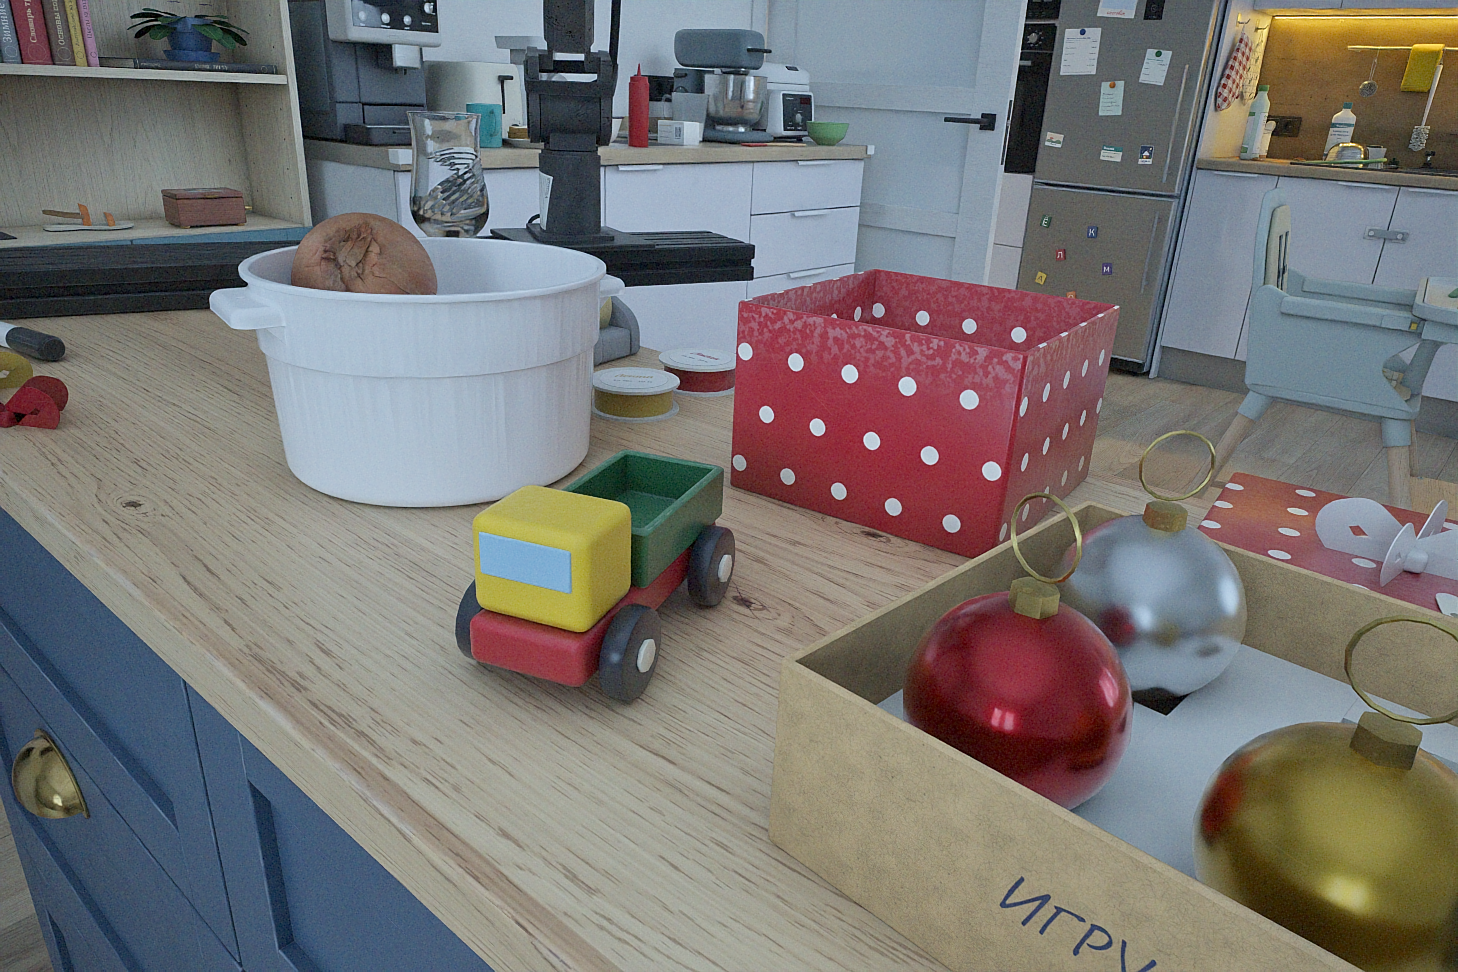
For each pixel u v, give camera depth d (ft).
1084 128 13.120
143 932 2.253
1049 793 0.780
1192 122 12.298
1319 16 12.853
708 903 0.838
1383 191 11.438
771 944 0.801
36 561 1.862
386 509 1.570
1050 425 1.544
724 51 9.855
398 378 1.467
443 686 1.120
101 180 7.066
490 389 1.518
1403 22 12.365
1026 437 1.452
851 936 0.812
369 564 1.391
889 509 1.554
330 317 1.430
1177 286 13.215
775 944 0.801
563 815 0.931
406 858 0.920
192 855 1.659
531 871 0.863
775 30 11.915
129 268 2.684
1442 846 0.605
